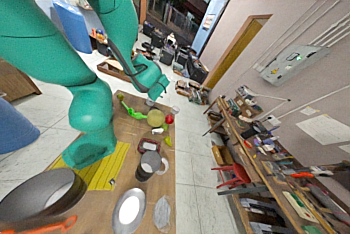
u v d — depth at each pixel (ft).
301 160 4.618
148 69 1.603
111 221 1.339
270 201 4.976
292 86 5.519
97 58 8.580
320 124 4.498
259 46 7.972
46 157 3.670
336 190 3.997
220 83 10.891
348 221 3.256
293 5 7.024
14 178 3.267
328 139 4.283
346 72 4.511
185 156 5.706
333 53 4.928
